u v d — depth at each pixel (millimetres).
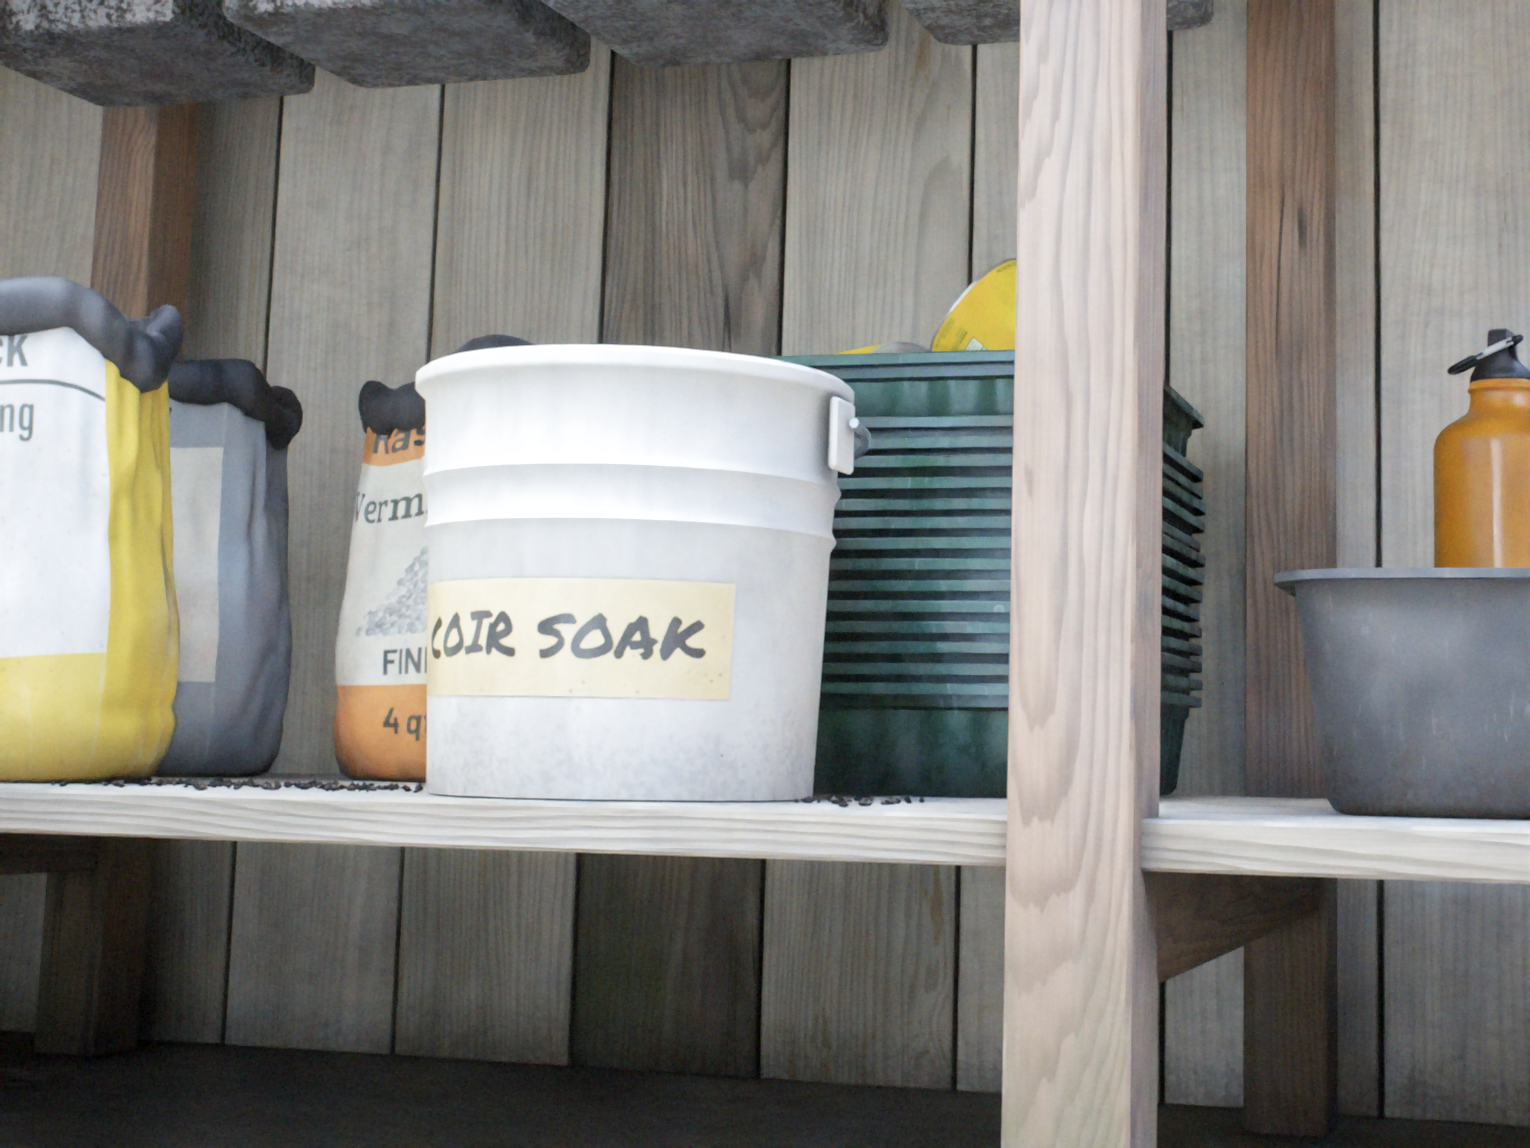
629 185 1649
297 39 1407
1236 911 1104
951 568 1194
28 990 1701
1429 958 1416
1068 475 885
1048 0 915
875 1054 1509
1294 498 1388
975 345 1269
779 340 1602
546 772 986
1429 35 1495
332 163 1724
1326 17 1432
